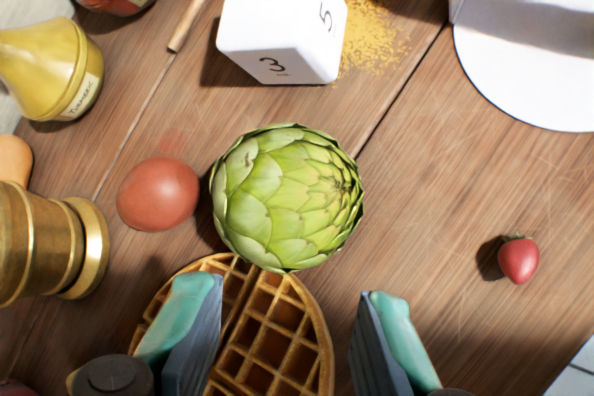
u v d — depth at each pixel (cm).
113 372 7.4
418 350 9.3
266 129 24.6
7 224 29.1
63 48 35.7
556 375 23.0
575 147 23.5
